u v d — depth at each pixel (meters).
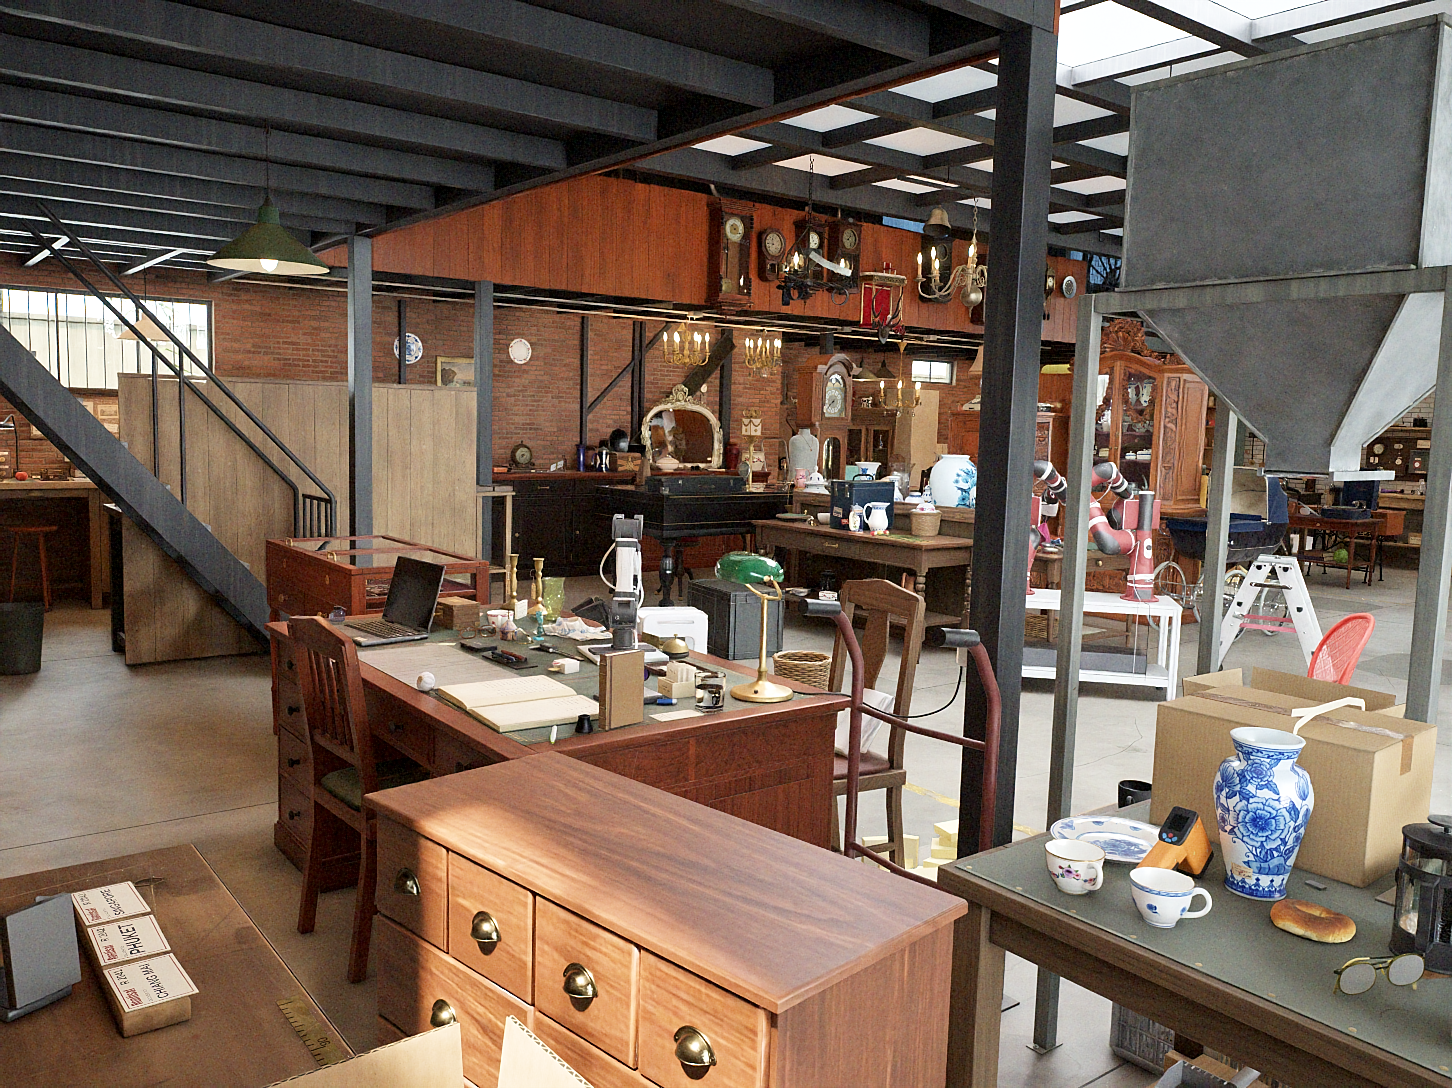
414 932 1.895
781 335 12.535
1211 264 2.370
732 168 8.333
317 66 3.196
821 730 3.009
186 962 1.228
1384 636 8.650
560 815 1.880
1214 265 2.365
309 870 3.251
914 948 1.541
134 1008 1.088
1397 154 2.079
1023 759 5.177
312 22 3.096
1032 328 2.776
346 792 3.115
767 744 2.898
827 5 2.700
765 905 1.555
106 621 7.765
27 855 3.760
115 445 5.650
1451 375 2.002
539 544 10.303
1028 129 2.692
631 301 9.807
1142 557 6.376
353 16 3.038
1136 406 8.918
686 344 10.285
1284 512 8.560
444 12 2.771
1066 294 12.121
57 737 5.077
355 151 4.497
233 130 4.220
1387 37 2.084
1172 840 1.745
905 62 2.983
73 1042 1.069
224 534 6.682
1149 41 5.595
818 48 3.188
